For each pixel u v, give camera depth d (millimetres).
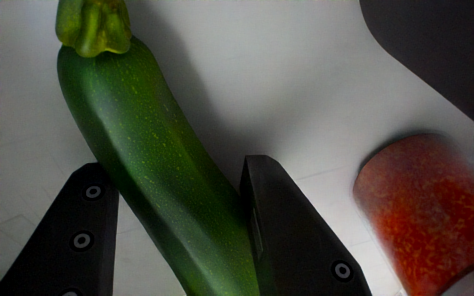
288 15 144
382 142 196
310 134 183
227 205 155
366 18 134
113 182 139
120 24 107
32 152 158
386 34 123
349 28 153
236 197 164
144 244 208
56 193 174
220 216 151
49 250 119
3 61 133
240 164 186
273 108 169
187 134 139
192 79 153
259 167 158
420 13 97
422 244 155
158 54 144
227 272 161
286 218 142
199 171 142
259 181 153
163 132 127
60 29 107
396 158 186
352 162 201
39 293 109
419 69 113
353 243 248
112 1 106
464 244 142
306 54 156
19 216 178
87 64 108
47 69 138
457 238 145
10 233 184
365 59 163
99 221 130
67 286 112
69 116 152
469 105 93
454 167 170
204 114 164
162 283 233
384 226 178
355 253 256
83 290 112
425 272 150
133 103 116
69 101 116
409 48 110
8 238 185
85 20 102
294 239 136
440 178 167
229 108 165
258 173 156
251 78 158
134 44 118
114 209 151
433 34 94
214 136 172
